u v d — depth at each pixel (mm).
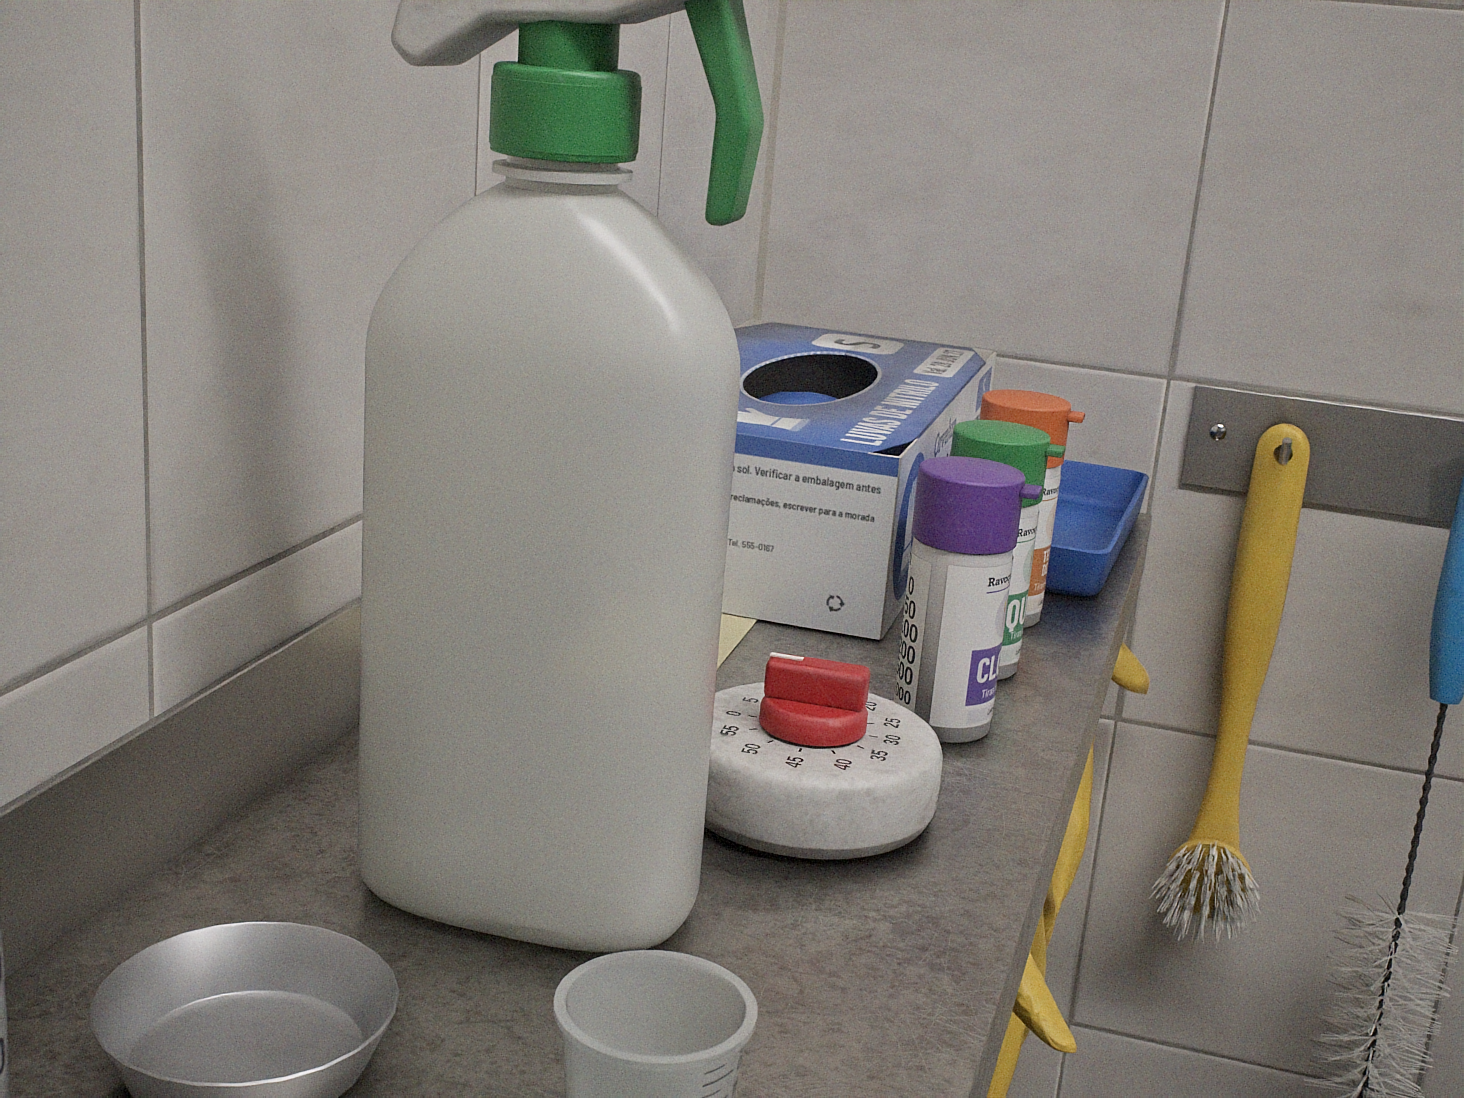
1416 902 883
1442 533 833
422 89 520
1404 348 817
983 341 875
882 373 768
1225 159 818
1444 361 813
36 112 361
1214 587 872
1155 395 856
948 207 863
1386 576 846
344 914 428
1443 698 808
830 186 877
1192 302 840
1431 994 893
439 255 381
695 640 398
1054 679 621
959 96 847
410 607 401
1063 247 851
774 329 852
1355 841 884
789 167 881
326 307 487
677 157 750
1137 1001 943
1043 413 643
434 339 381
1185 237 833
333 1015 383
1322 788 882
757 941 432
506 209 377
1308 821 889
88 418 393
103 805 416
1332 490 840
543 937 414
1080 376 865
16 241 361
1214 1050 937
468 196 561
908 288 879
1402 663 855
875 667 619
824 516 637
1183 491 865
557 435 378
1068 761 553
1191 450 855
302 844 461
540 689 396
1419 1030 853
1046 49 829
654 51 702
